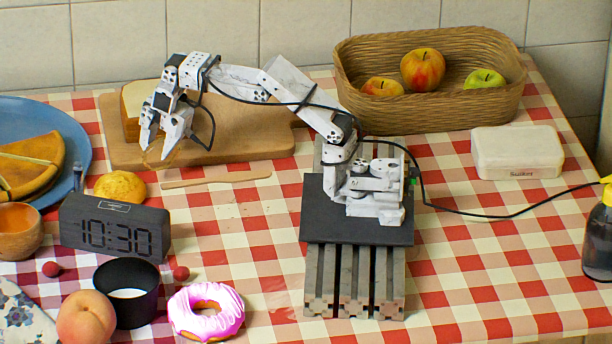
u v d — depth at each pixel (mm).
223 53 2954
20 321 2407
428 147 2790
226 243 2582
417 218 2640
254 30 2941
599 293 2509
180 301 2414
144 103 2609
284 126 2796
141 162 2711
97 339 2342
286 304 2474
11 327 2404
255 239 2591
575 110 3158
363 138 2734
